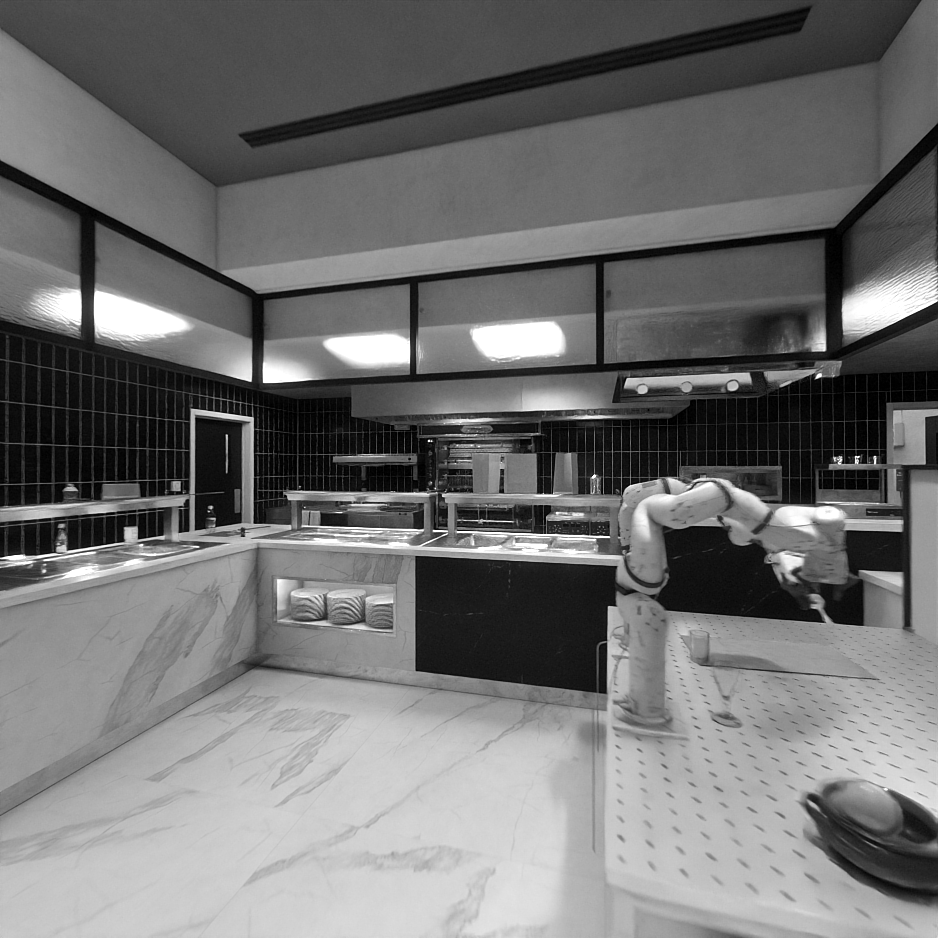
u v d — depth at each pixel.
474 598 3.025
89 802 2.049
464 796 2.083
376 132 2.586
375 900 1.584
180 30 1.980
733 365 2.655
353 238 2.825
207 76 2.214
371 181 2.797
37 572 2.411
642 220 2.449
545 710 2.817
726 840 0.882
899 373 4.964
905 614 2.007
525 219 2.553
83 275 2.292
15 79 2.020
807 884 0.789
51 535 3.779
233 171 2.925
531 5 1.875
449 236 2.666
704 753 1.150
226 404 5.564
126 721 2.497
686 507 1.211
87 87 2.277
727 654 1.746
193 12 1.902
